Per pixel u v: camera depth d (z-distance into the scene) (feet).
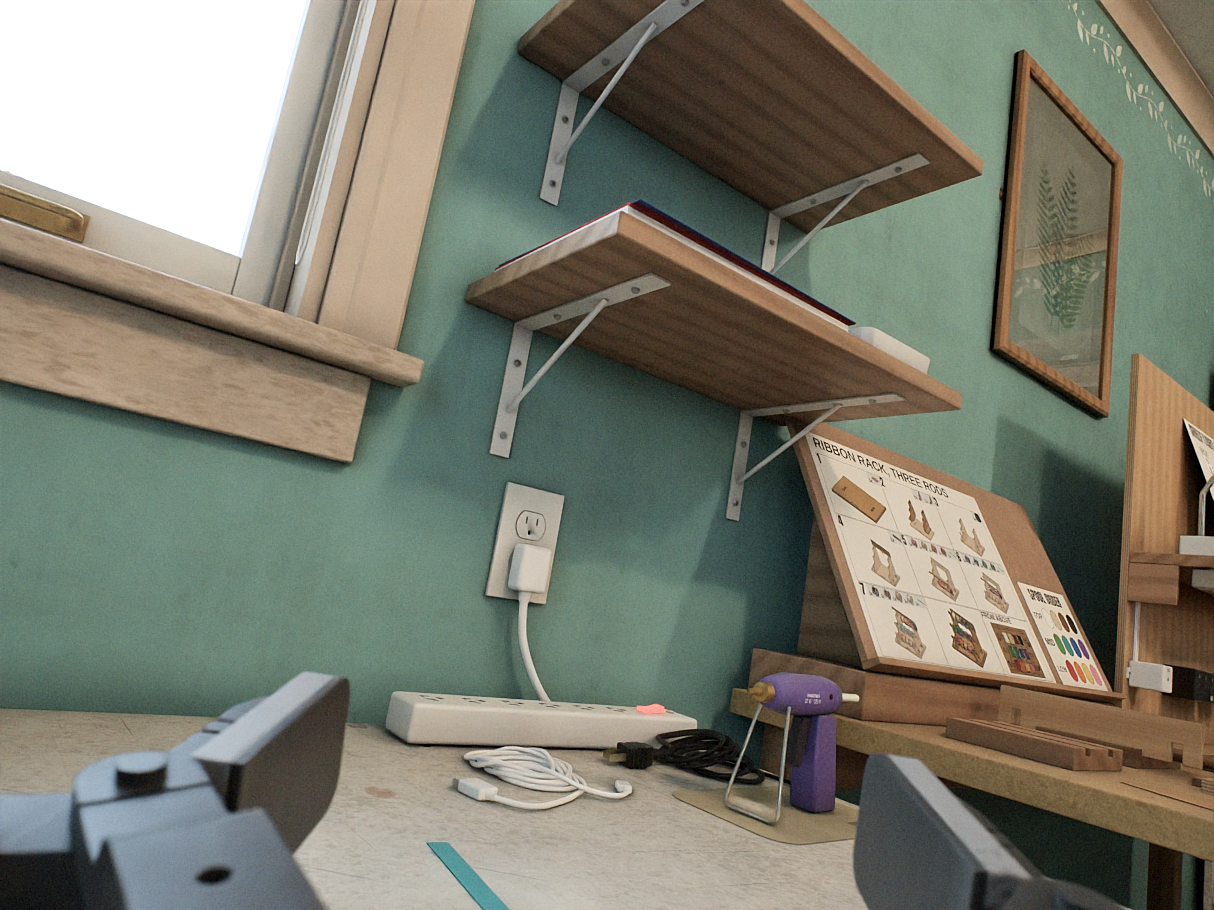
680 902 1.266
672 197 3.073
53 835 0.256
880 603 2.890
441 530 2.431
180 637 1.991
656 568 2.946
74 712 1.784
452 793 1.657
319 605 2.201
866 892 0.389
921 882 0.332
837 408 2.891
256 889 0.191
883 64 3.987
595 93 2.810
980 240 4.503
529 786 1.795
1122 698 3.770
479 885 1.190
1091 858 5.031
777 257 3.434
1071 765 2.258
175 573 1.990
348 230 2.259
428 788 1.664
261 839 0.213
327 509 2.225
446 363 2.464
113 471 1.919
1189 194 6.658
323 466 2.223
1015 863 0.300
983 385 4.456
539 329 2.652
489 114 2.594
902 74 4.088
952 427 4.240
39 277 1.807
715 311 2.227
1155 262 6.124
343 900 1.065
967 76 4.491
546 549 2.547
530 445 2.637
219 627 2.046
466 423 2.497
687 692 3.014
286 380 2.125
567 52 2.620
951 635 3.104
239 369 2.055
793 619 3.399
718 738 2.386
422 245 2.432
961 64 4.456
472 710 2.109
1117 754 2.437
